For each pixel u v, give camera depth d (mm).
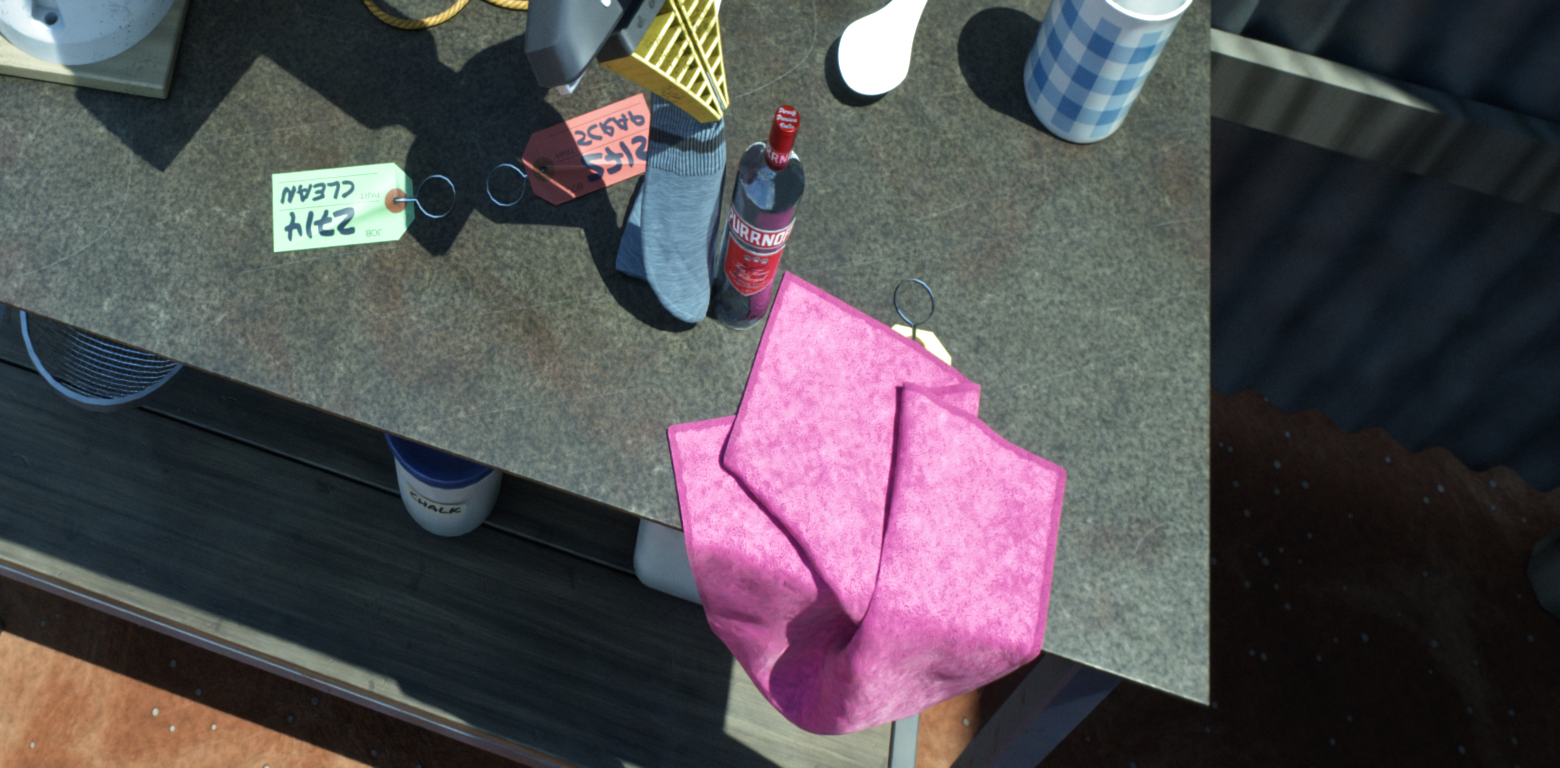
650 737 1326
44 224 927
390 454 1438
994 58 989
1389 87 1334
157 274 913
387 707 1359
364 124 961
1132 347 899
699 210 837
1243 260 1571
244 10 999
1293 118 1377
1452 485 1752
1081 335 902
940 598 822
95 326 897
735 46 991
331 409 876
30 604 1672
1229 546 1717
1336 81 1336
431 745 1611
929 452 852
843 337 897
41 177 942
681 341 897
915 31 998
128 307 903
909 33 976
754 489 845
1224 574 1702
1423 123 1335
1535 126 1317
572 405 879
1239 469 1757
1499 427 1650
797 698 934
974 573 831
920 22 1001
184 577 1384
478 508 1370
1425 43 1315
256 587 1380
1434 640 1672
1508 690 1649
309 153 951
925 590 823
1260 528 1726
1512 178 1350
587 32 729
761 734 1328
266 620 1367
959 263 922
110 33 952
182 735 1612
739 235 834
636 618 1372
